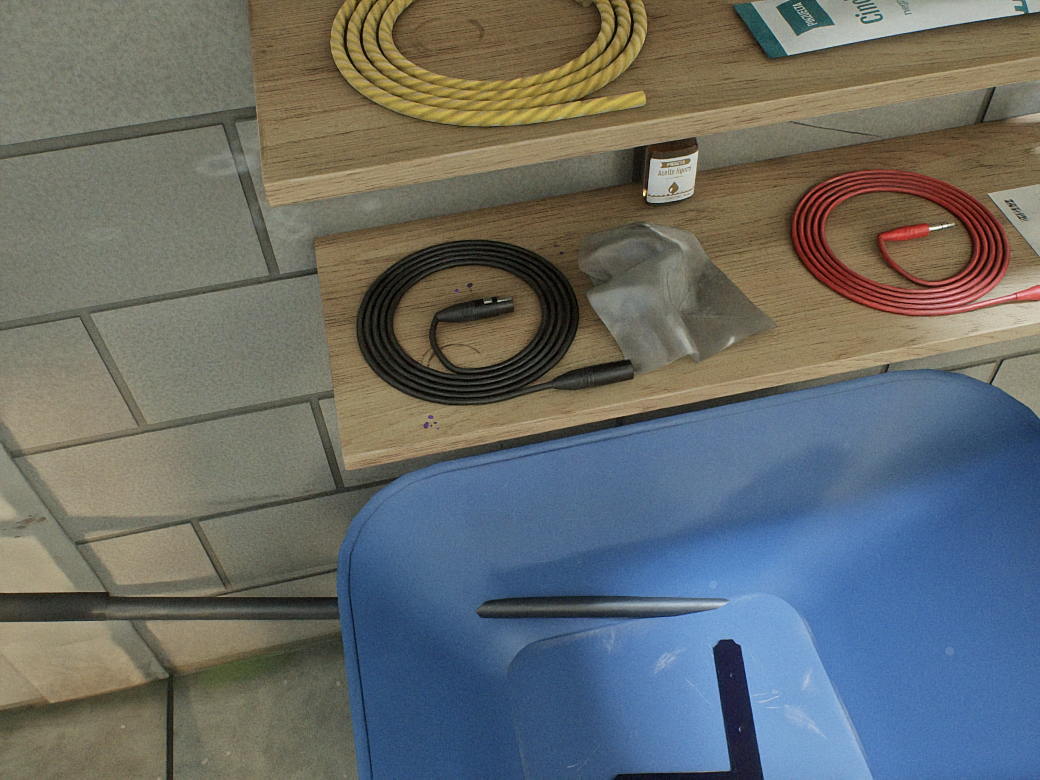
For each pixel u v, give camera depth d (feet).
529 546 4.222
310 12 2.531
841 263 3.256
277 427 4.193
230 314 3.663
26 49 2.763
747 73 2.287
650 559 4.361
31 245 3.252
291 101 2.282
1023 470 4.004
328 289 3.294
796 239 3.338
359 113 2.243
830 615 4.320
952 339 3.058
